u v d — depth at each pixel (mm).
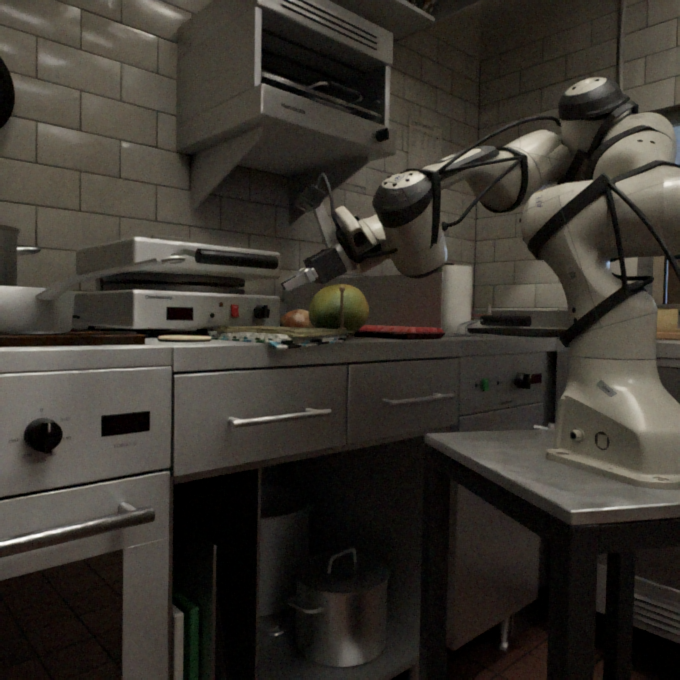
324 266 994
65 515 762
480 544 1427
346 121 1458
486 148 986
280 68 1626
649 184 729
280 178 1847
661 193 715
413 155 2266
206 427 899
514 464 749
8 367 710
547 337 1650
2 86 1257
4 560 715
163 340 963
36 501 737
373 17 2008
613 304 745
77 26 1416
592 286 761
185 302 1115
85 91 1437
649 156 789
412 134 2257
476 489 768
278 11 1330
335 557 1348
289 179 1871
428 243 937
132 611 829
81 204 1439
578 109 978
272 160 1670
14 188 1337
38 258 1377
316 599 1281
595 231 761
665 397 727
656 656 1628
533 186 1029
